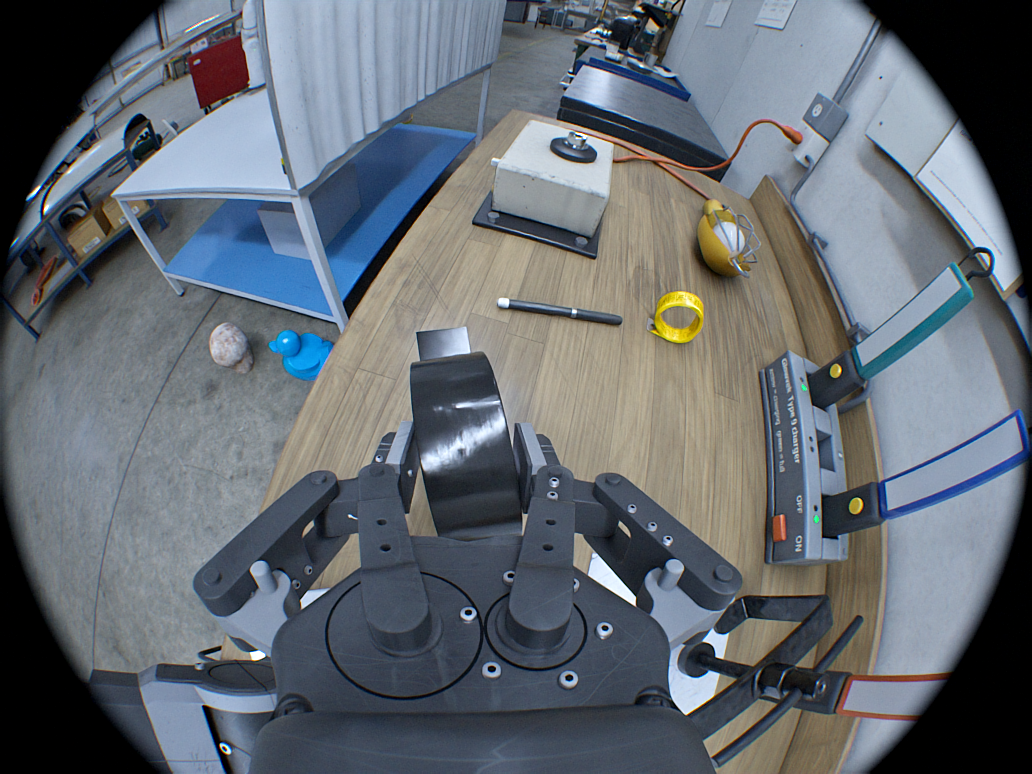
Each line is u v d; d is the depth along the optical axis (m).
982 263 0.100
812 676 0.099
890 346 0.209
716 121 0.933
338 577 0.234
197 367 1.174
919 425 0.217
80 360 0.995
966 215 0.108
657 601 0.071
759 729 0.089
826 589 0.271
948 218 0.139
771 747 0.176
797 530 0.256
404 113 0.954
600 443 0.321
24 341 0.823
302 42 0.381
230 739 0.057
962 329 0.155
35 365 0.828
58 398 0.851
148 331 1.188
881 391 0.290
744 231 0.576
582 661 0.052
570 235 0.438
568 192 0.385
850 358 0.267
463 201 0.453
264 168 0.688
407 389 0.316
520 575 0.063
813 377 0.323
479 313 0.366
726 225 0.424
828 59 0.298
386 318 0.346
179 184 0.646
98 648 0.435
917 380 0.229
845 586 0.244
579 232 0.434
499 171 0.379
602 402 0.341
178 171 0.682
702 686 0.221
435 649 0.053
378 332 0.338
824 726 0.149
